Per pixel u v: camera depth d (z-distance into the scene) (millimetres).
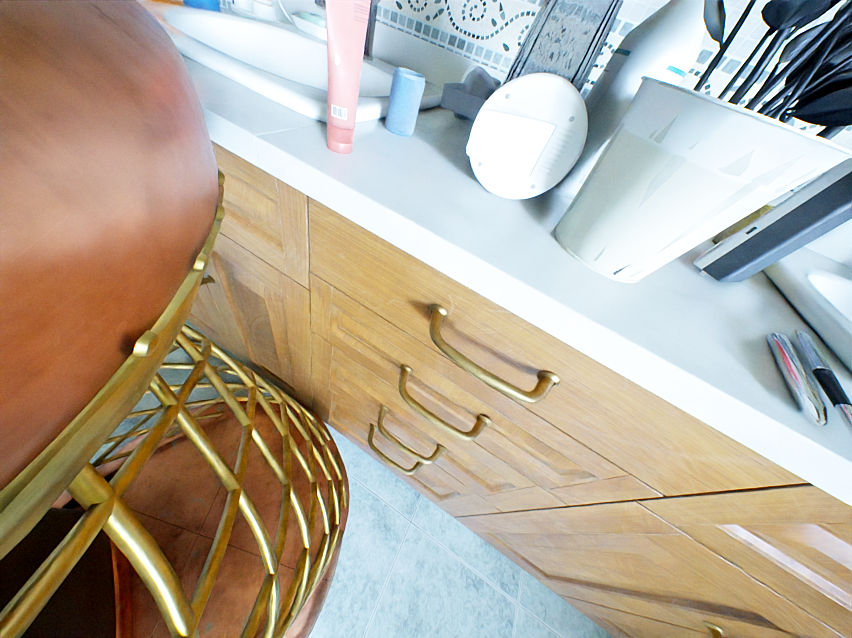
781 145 141
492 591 713
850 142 398
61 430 58
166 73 81
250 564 505
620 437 264
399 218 216
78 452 63
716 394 176
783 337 221
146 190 67
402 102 309
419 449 549
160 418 173
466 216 242
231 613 463
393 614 642
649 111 174
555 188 340
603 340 192
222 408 663
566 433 303
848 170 211
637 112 184
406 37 569
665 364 180
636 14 424
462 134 417
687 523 290
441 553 737
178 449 587
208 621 452
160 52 84
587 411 266
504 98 241
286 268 386
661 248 202
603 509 352
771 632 330
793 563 259
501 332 260
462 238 215
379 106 344
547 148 244
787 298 305
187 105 89
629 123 190
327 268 338
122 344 67
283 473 302
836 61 144
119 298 64
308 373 608
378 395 501
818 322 265
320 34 537
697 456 234
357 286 329
